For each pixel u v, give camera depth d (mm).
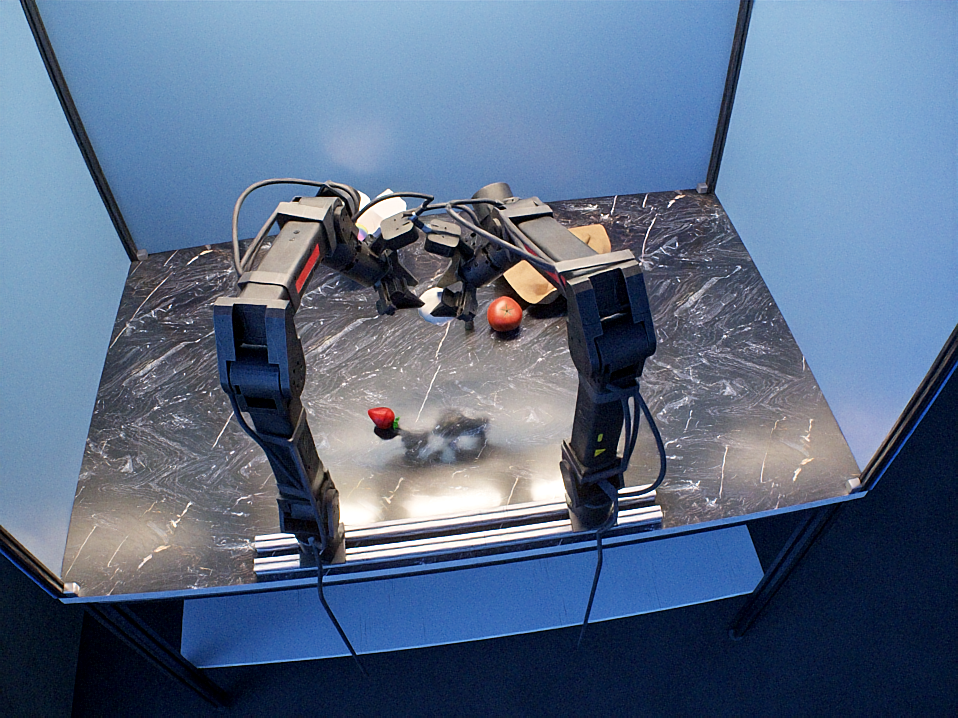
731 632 1718
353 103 1377
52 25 1135
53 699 1551
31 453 1053
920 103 870
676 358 1332
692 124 1514
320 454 1224
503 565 1632
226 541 1123
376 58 1311
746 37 1340
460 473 1193
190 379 1338
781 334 1361
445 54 1325
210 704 1588
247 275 828
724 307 1410
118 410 1296
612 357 810
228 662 1495
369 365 1345
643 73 1406
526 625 1540
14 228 1061
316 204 949
